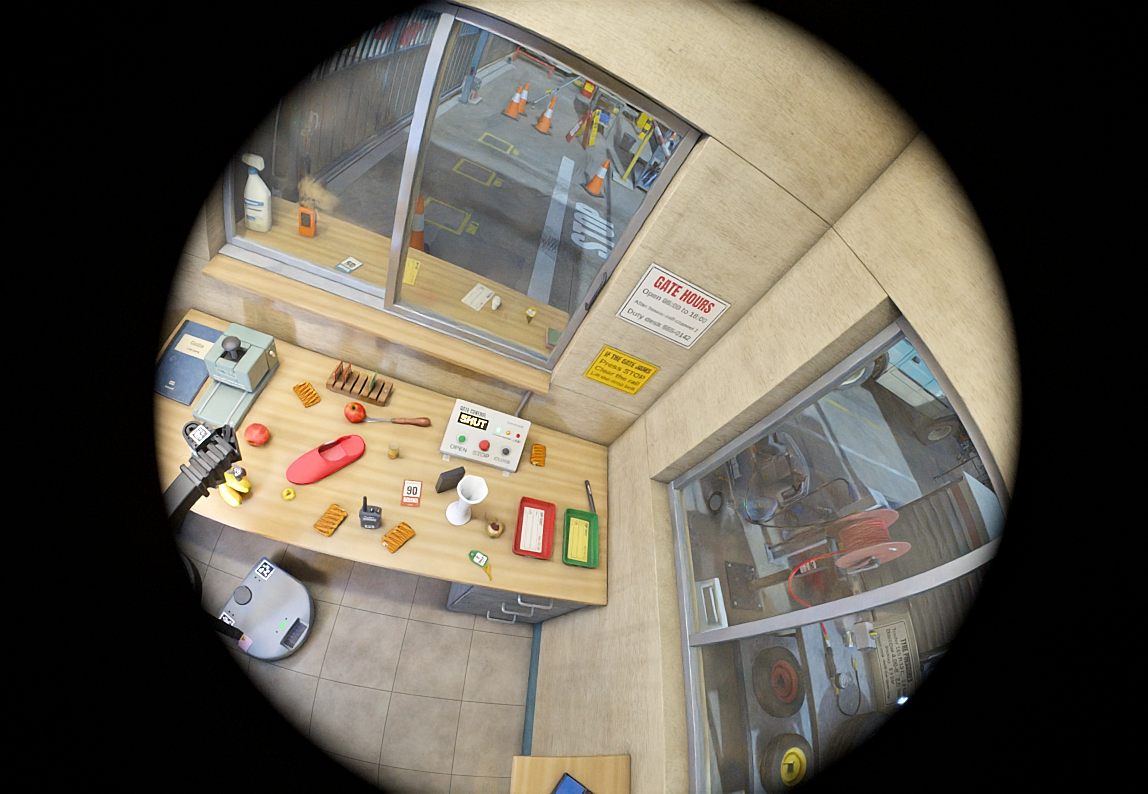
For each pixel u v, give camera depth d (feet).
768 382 3.097
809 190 2.712
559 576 4.148
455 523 3.921
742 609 8.081
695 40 2.031
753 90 2.229
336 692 4.266
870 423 18.164
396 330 3.932
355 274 4.092
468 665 5.225
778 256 3.170
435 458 4.249
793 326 3.020
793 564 9.664
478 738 4.718
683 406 4.134
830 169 2.570
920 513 7.487
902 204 2.313
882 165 2.483
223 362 3.185
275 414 3.643
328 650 4.508
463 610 5.304
